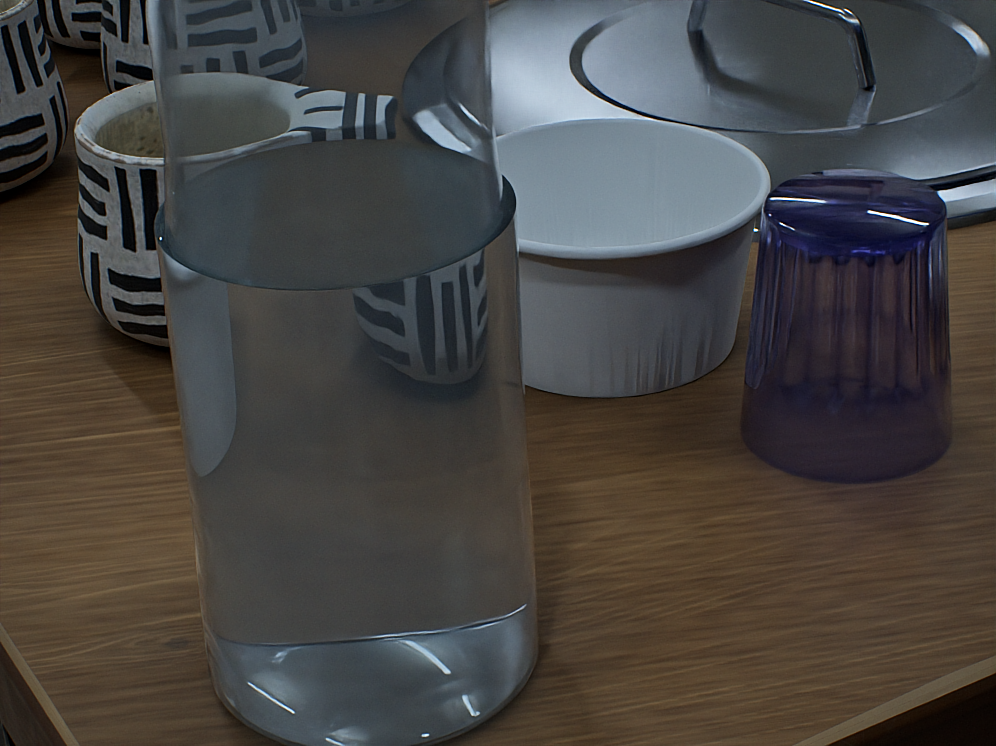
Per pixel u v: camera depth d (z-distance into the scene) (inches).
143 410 29.08
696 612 24.37
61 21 40.89
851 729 22.41
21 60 34.70
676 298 28.06
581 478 27.04
